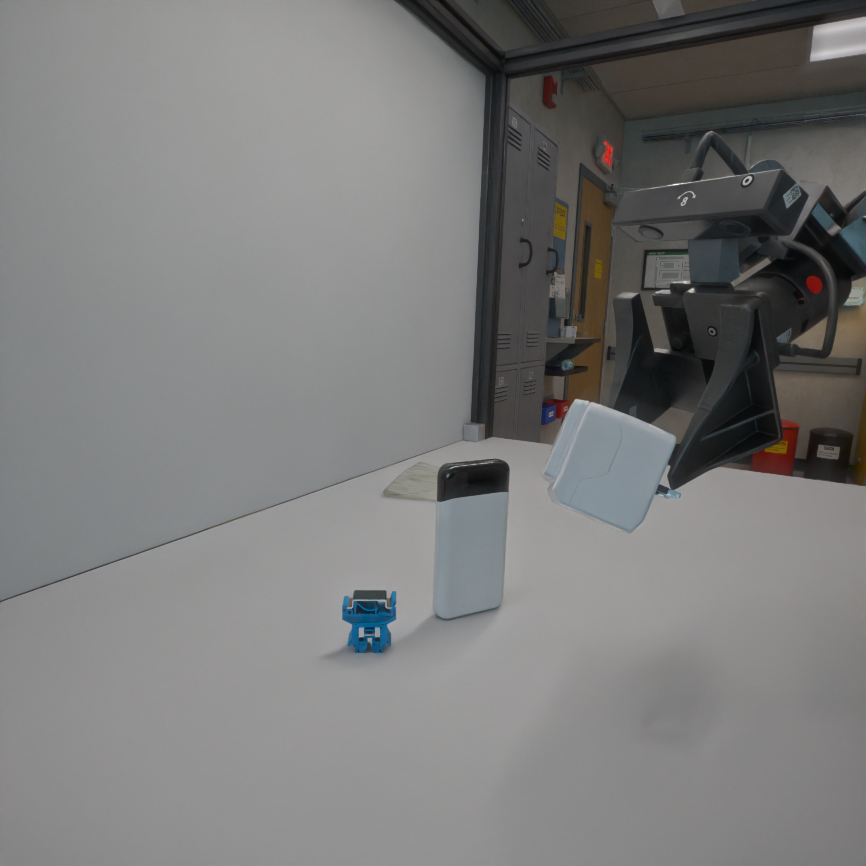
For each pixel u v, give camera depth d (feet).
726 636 1.717
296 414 2.817
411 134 3.368
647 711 1.372
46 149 1.752
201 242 2.251
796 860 0.999
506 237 6.778
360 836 1.019
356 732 1.273
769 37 11.457
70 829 1.015
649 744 1.264
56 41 1.742
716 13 3.351
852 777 1.189
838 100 14.083
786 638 1.716
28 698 1.350
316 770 1.163
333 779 1.142
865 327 14.455
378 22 3.000
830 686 1.491
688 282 1.369
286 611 1.781
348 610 1.549
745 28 3.299
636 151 16.381
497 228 4.187
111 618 1.710
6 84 1.646
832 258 1.418
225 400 2.439
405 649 1.597
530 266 7.514
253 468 2.618
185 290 2.215
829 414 15.070
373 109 3.047
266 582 1.969
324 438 3.017
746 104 14.920
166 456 2.228
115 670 1.465
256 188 2.449
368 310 3.212
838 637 1.731
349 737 1.257
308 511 2.693
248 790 1.109
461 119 3.835
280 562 2.131
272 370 2.648
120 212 1.967
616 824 1.060
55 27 1.735
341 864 0.966
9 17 1.634
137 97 1.971
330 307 2.938
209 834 1.013
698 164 1.326
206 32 2.165
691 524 2.679
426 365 3.817
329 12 2.694
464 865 0.971
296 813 1.062
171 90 2.073
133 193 1.998
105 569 2.029
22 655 1.515
